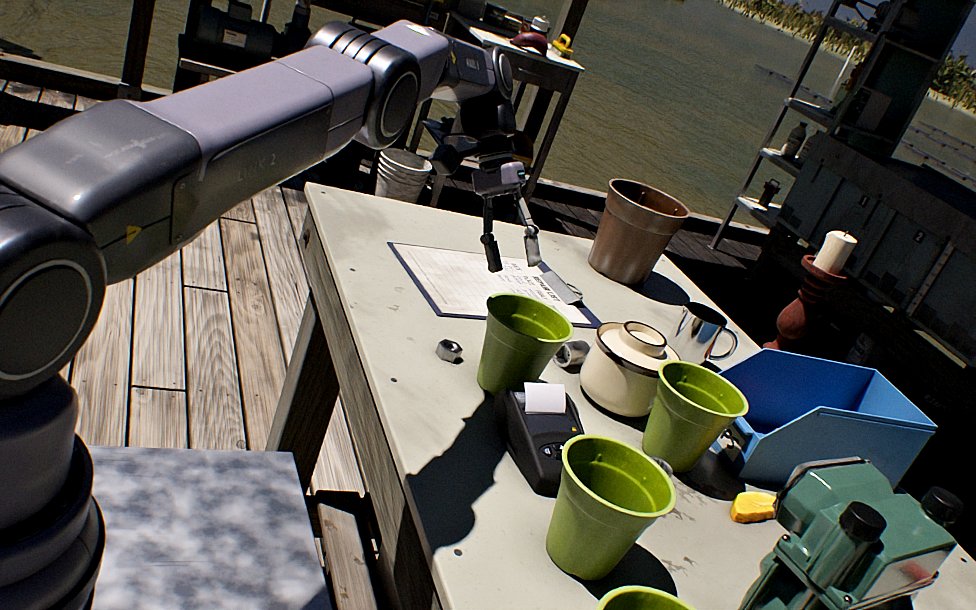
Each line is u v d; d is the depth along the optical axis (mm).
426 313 1234
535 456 947
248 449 2203
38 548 447
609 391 1131
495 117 921
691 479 1080
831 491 728
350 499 1740
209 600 720
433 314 1238
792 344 4191
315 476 2173
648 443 1086
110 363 2296
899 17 4360
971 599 1052
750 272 4728
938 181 4369
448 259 1421
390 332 1149
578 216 4856
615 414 1160
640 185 1661
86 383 2192
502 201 4632
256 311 2777
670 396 1036
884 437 1141
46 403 436
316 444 1683
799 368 1229
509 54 3773
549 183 4911
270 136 544
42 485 447
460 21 3960
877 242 3955
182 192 476
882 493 761
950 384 3553
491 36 3807
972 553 2967
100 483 793
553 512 854
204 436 2166
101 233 434
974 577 1101
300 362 1580
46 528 453
